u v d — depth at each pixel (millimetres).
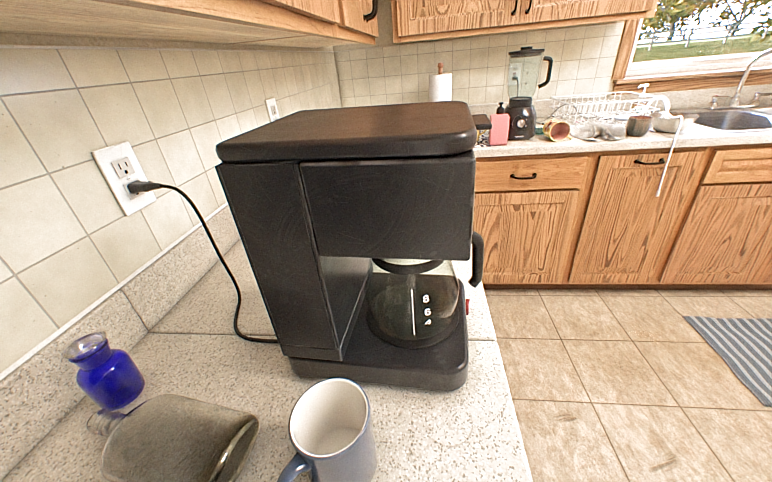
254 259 354
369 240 314
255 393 445
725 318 1589
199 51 730
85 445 400
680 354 1446
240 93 889
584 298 1808
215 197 774
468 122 284
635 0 1343
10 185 393
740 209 1447
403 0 1426
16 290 397
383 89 1913
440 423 388
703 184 1427
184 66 683
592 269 1690
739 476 1039
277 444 382
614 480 1057
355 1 985
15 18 321
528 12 1401
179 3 289
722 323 1566
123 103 543
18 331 398
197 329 566
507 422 382
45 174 430
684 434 1160
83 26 400
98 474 369
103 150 502
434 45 1772
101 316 487
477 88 1857
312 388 339
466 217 283
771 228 1475
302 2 533
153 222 597
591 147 1365
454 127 271
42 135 427
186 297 650
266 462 366
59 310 442
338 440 374
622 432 1183
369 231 308
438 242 301
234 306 613
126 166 537
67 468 378
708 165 1376
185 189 679
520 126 1426
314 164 284
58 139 446
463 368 401
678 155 1358
